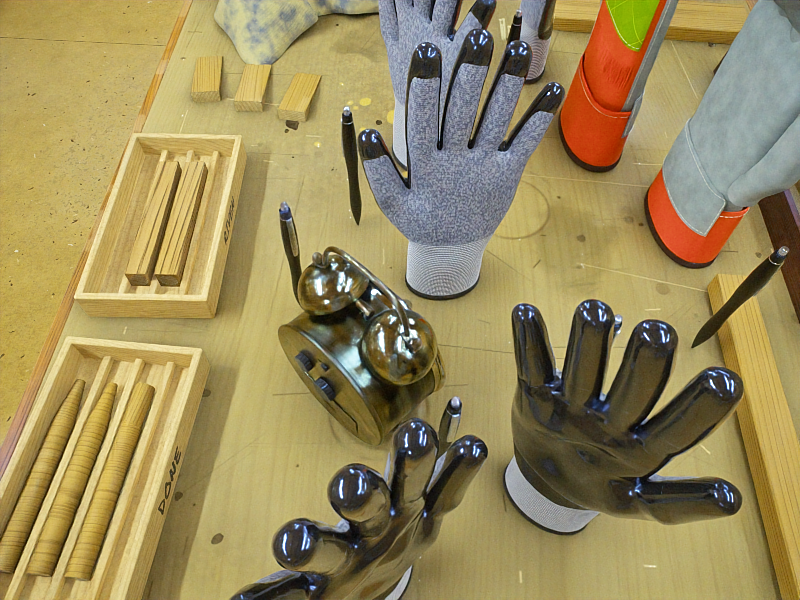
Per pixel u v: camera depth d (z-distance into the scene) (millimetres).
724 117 494
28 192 1673
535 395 341
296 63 734
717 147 502
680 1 788
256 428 484
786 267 573
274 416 490
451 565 432
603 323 268
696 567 435
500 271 572
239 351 521
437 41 509
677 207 554
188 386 470
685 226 552
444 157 426
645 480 342
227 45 750
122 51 2014
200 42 752
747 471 474
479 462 300
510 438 484
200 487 458
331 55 743
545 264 578
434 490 322
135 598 407
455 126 404
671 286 567
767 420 473
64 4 2148
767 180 449
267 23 726
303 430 484
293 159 646
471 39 362
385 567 321
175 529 442
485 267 575
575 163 652
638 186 635
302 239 588
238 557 432
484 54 365
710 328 497
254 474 464
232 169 596
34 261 1549
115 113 1852
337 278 396
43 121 1826
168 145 628
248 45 729
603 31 575
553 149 663
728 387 247
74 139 1788
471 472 304
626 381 280
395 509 292
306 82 708
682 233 558
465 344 529
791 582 415
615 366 521
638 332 257
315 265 407
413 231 484
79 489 440
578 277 571
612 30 554
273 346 524
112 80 1934
